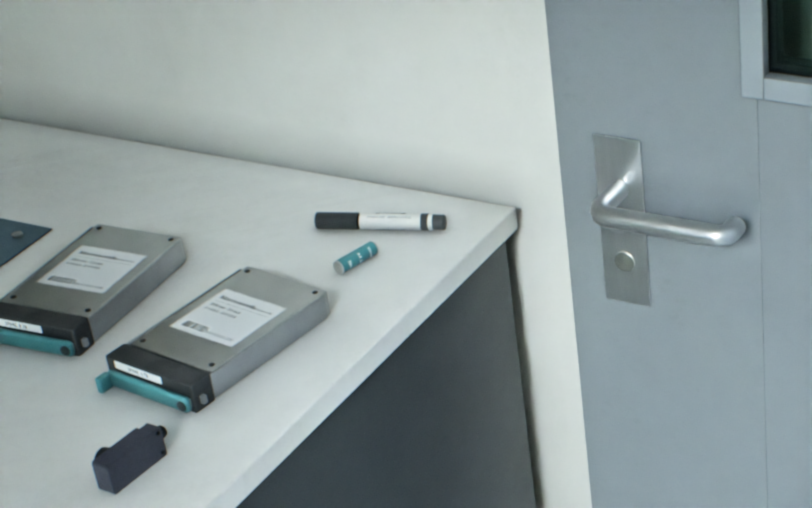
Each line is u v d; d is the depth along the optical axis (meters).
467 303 1.876
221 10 1.970
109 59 2.081
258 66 1.991
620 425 1.842
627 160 1.659
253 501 1.600
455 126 1.920
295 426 1.626
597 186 1.689
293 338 1.726
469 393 1.919
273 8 1.938
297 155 2.038
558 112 1.665
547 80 1.838
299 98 1.991
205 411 1.647
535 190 1.920
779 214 1.622
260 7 1.945
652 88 1.607
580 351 1.811
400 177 1.991
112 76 2.093
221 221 1.935
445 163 1.953
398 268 1.830
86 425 1.641
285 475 1.637
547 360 2.045
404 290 1.795
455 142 1.931
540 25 1.805
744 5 1.522
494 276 1.916
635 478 1.873
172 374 1.645
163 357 1.670
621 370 1.802
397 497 1.826
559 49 1.627
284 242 1.889
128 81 2.087
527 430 2.118
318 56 1.947
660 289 1.726
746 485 1.814
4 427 1.647
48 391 1.690
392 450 1.799
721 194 1.637
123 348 1.687
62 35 2.092
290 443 1.624
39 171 2.059
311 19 1.924
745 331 1.710
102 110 2.130
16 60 2.146
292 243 1.886
